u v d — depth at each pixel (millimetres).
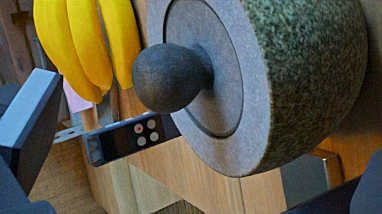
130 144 562
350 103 343
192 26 353
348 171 417
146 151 769
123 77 683
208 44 342
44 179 2334
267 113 307
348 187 356
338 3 320
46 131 136
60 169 2359
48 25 670
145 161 784
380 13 347
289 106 306
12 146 110
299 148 333
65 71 693
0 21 1808
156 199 2227
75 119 1923
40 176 2323
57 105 144
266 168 343
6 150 110
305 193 449
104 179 2202
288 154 334
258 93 308
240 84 324
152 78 328
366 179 151
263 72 298
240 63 315
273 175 508
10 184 99
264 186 527
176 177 705
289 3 302
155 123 572
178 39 374
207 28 338
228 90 338
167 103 333
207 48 345
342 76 321
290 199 470
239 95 329
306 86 306
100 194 2321
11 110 120
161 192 2232
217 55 337
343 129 408
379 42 354
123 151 559
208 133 378
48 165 2331
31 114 121
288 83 301
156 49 335
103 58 664
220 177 600
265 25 295
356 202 154
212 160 381
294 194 463
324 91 314
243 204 576
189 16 352
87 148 542
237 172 356
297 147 331
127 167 2129
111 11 641
